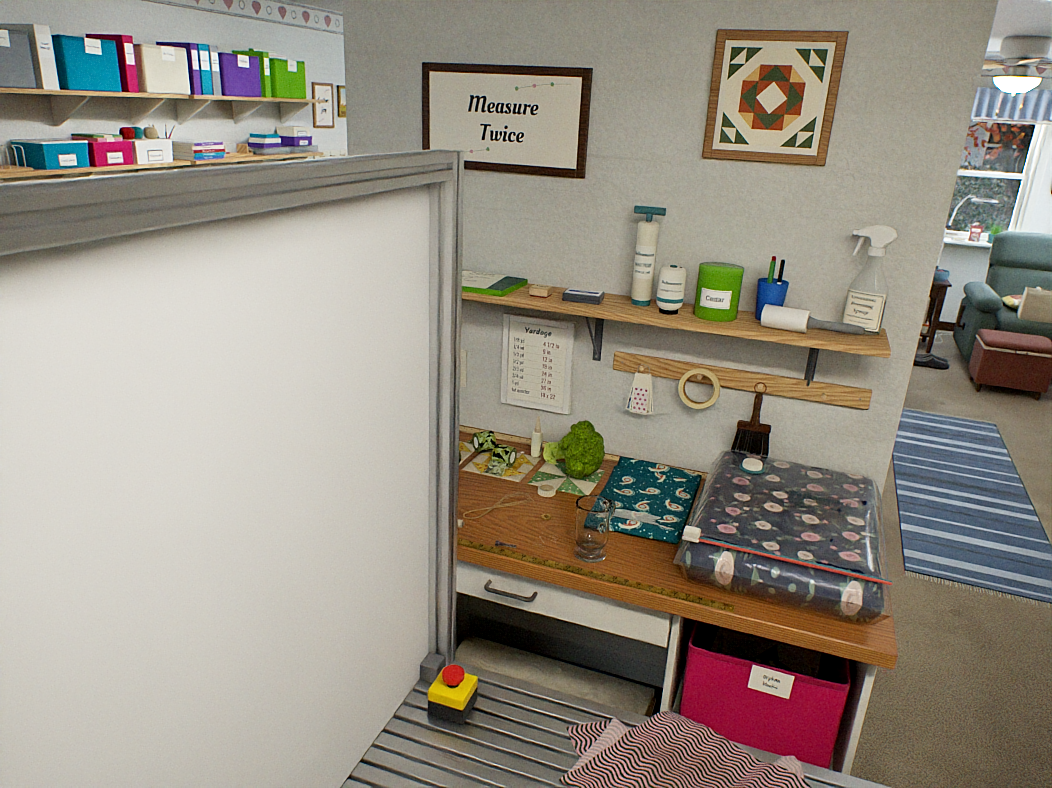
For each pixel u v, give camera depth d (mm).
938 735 2463
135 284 684
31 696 651
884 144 1724
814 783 1280
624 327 2071
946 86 1650
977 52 1613
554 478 2037
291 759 1070
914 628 2979
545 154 1984
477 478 2017
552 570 1639
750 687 1649
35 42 3198
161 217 648
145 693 779
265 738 1000
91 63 3441
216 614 865
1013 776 2322
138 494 727
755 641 1876
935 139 1688
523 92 1952
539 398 2213
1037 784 2298
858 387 1906
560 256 2070
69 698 690
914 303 1806
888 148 1724
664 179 1913
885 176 1744
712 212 1899
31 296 592
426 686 1448
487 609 2499
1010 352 5488
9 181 3429
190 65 3987
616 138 1922
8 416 591
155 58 3756
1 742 631
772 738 1677
